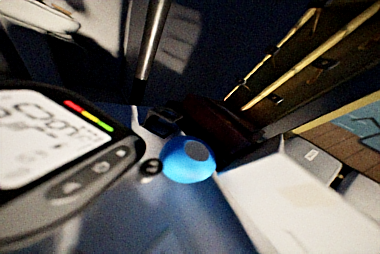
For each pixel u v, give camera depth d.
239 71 0.358
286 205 0.081
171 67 0.627
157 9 0.197
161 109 0.168
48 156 0.068
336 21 0.156
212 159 0.132
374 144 0.128
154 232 0.087
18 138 0.064
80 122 0.092
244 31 0.333
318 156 0.146
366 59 0.141
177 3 0.528
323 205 0.067
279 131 0.300
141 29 0.853
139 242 0.080
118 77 1.403
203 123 0.204
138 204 0.097
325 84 0.168
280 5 0.268
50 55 0.846
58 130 0.079
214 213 0.123
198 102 0.206
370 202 0.112
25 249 0.059
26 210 0.054
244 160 0.119
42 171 0.064
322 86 0.170
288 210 0.080
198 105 0.207
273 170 0.084
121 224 0.082
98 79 1.315
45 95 0.084
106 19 0.939
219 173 0.124
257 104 0.240
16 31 0.683
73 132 0.084
